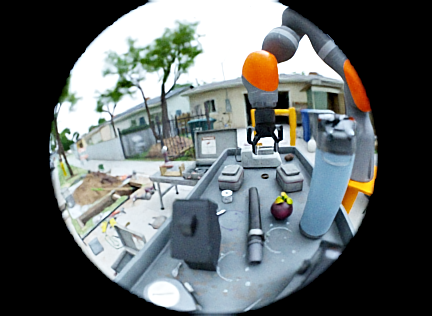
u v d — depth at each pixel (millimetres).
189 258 138
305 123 3186
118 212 1443
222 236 264
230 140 1418
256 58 311
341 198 140
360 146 268
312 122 2619
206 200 179
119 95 5261
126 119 11733
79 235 779
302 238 198
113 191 1946
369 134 224
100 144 4969
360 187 242
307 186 370
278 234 233
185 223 148
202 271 177
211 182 526
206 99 7901
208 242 152
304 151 2714
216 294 124
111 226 1150
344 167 125
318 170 168
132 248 834
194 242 149
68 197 1394
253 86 363
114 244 875
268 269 157
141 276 148
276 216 263
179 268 184
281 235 228
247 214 322
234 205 369
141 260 167
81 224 1017
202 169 1330
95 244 781
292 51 306
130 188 2348
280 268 150
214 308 93
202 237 151
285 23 295
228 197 377
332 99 4157
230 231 275
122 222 1256
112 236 985
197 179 1194
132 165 3620
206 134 1510
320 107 4065
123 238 847
